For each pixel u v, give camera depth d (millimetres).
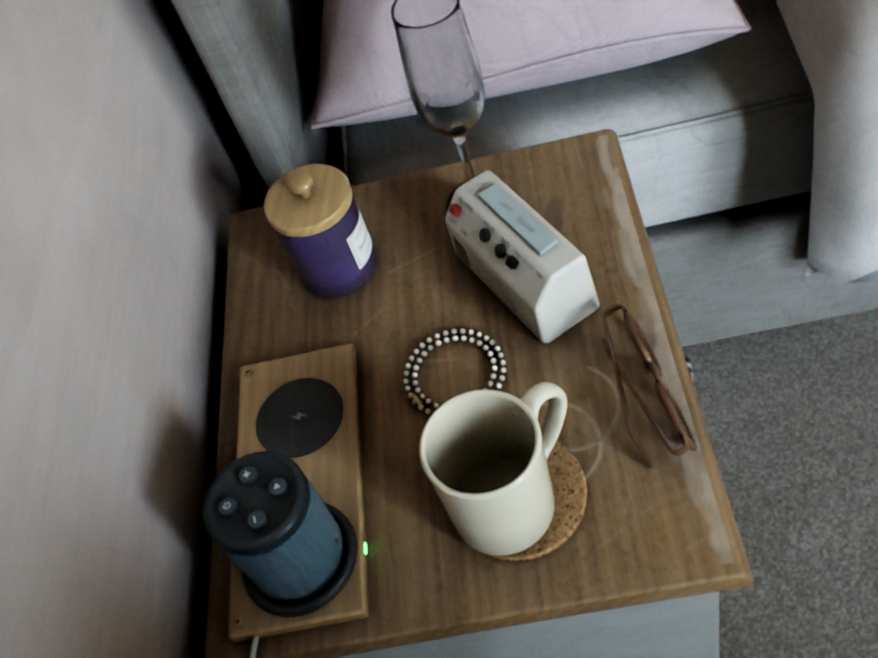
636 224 851
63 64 713
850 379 1366
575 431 744
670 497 697
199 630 744
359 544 712
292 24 1107
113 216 741
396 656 737
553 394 668
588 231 857
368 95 1017
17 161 620
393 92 1018
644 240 841
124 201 767
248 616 698
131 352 723
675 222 1192
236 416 818
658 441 725
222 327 929
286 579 661
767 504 1285
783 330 1433
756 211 1177
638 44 986
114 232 737
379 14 993
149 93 870
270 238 933
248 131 977
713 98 1053
